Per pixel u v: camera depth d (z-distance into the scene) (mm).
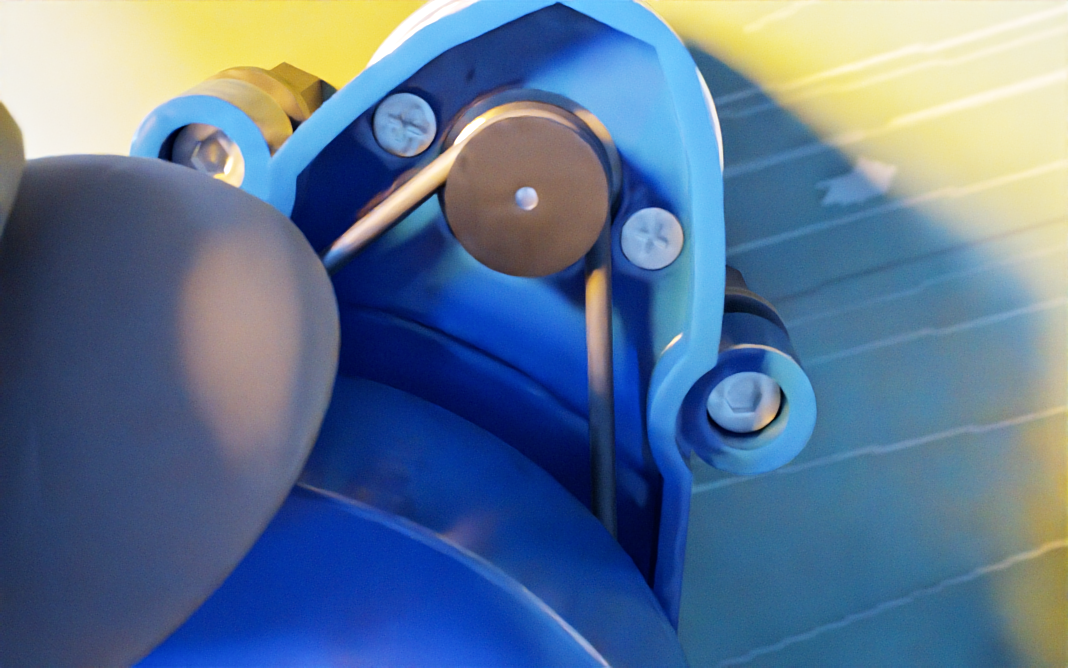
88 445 73
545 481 104
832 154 138
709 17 135
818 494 148
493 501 96
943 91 137
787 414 110
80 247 79
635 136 106
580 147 101
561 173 101
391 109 106
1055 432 145
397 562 87
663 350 110
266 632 89
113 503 72
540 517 99
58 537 72
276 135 109
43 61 138
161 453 74
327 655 89
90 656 73
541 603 88
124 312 76
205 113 105
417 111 106
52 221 81
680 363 104
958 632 151
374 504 87
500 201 102
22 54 138
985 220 140
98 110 139
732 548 149
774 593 151
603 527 107
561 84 105
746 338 110
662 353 110
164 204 83
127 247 79
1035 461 146
